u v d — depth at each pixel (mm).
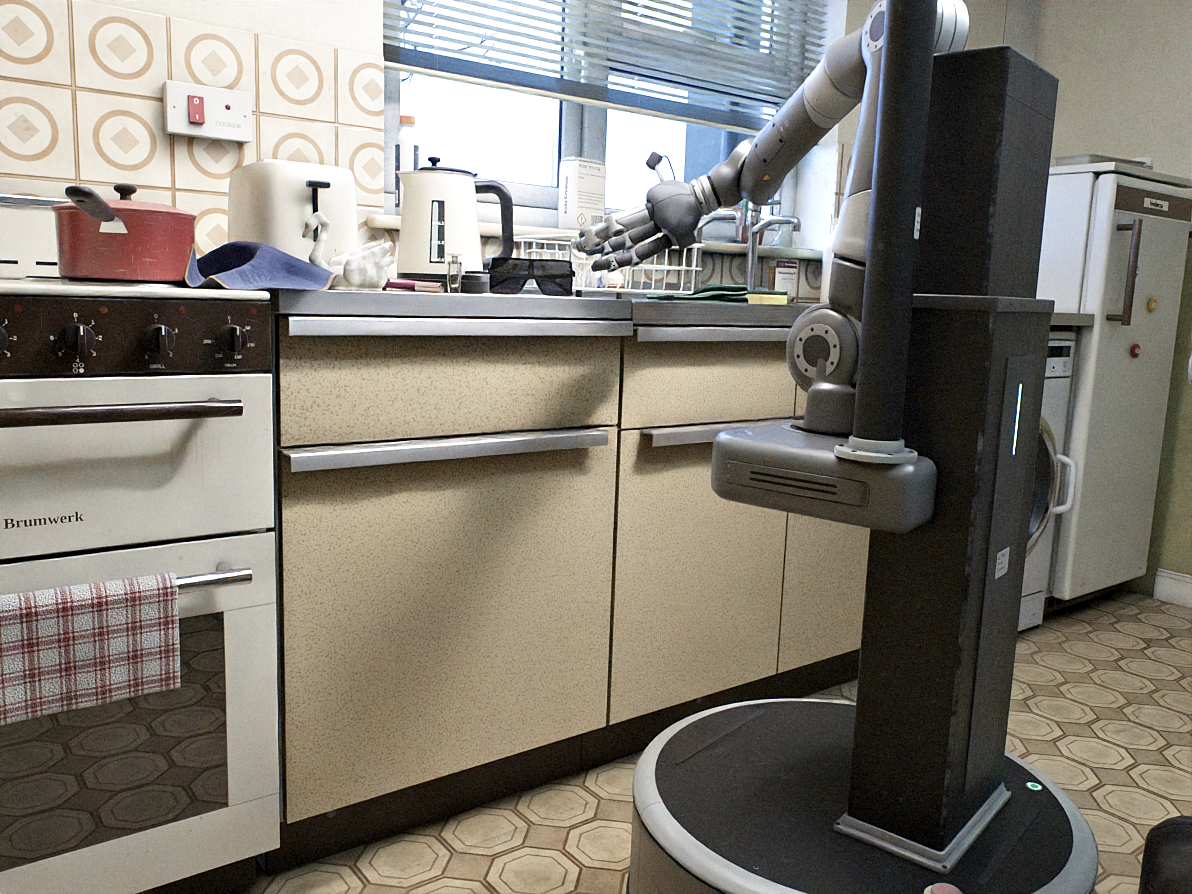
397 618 1473
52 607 1098
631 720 1911
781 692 2183
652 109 2418
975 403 1045
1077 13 3186
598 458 1665
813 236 2860
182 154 1723
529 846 1596
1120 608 2982
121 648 1150
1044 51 3282
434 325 1402
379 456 1379
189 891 1389
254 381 1266
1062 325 2667
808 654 2098
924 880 1097
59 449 1139
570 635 1684
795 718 1507
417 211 1704
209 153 1750
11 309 1095
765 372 1887
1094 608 2973
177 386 1209
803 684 2228
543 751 1786
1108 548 2834
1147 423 2871
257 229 1465
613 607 1739
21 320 1102
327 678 1417
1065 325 2661
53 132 1599
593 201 2311
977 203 1039
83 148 1629
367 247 1459
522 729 1650
